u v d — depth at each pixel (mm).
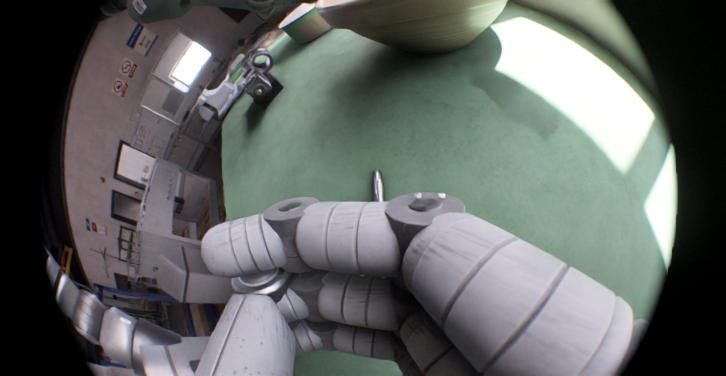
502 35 169
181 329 2526
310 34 413
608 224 70
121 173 2282
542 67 133
